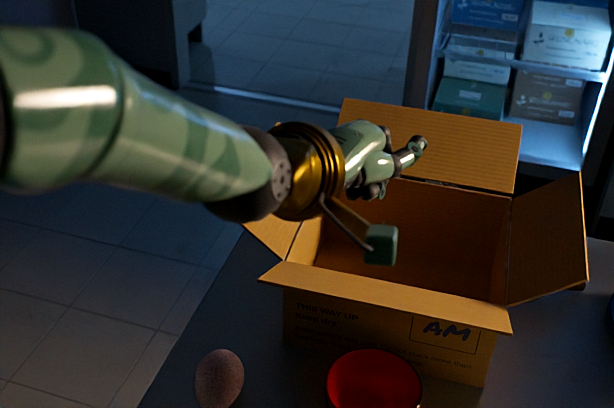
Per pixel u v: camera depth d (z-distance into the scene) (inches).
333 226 42.42
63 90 9.46
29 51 9.26
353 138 19.72
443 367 34.37
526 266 32.58
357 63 140.19
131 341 81.09
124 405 74.02
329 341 35.57
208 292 39.40
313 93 129.83
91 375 77.08
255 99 127.59
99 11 126.48
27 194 103.35
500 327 27.48
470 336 32.73
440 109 94.08
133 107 10.79
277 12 160.52
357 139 19.75
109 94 10.16
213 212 15.68
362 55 143.18
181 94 128.62
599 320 38.21
